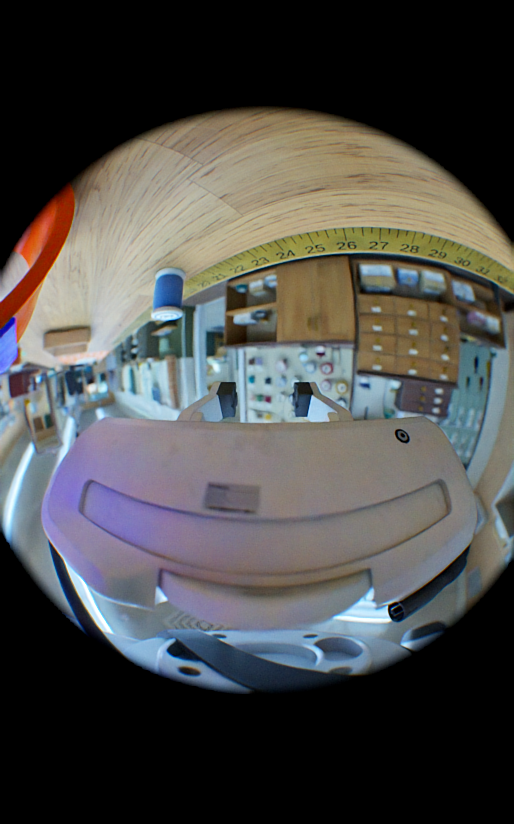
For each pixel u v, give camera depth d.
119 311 0.171
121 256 0.065
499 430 0.548
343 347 1.358
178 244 0.078
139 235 0.053
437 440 0.052
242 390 2.287
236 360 3.822
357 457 0.051
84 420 4.855
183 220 0.054
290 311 1.321
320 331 1.232
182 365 2.591
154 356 2.898
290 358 1.795
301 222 0.065
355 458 0.051
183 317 2.361
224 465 0.051
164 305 0.117
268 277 1.447
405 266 0.770
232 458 0.053
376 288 1.052
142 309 0.194
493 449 0.604
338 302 1.103
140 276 0.105
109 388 7.488
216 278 0.147
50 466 1.596
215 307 2.675
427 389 0.956
